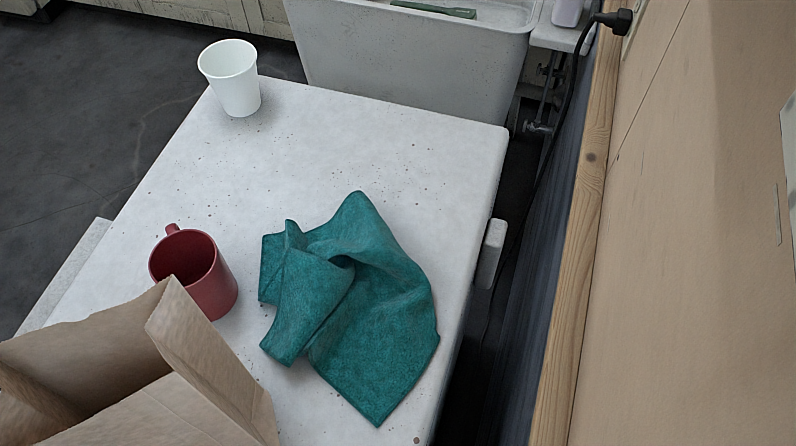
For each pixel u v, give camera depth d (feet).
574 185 2.377
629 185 1.751
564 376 1.786
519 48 3.357
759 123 0.878
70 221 5.942
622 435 1.175
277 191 2.642
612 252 1.755
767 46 0.914
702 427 0.809
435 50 3.543
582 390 1.669
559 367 1.803
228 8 6.825
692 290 0.996
